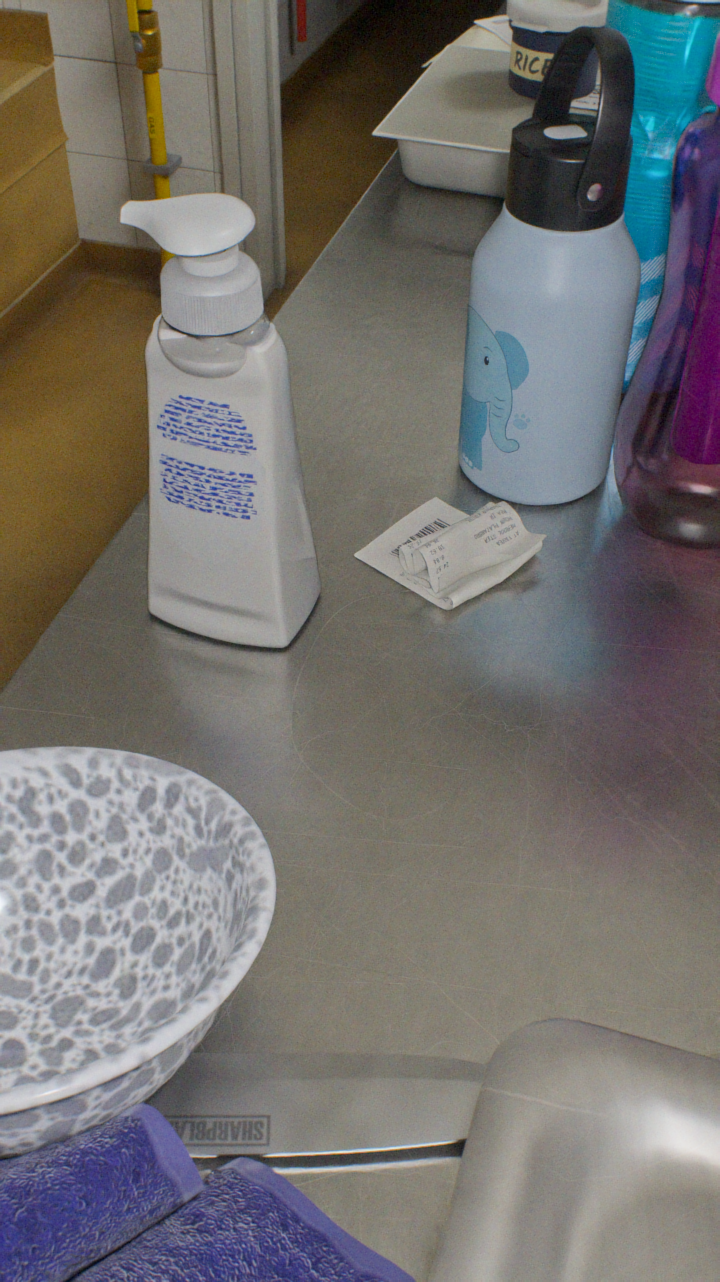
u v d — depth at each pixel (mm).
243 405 457
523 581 554
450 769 475
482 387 565
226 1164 349
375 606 542
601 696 503
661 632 531
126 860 416
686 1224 289
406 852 446
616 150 487
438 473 613
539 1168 296
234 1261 319
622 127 482
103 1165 304
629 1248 285
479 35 1077
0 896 416
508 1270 279
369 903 431
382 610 540
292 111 3694
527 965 413
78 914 417
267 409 456
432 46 4117
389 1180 361
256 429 461
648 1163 301
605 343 539
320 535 577
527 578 556
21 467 2395
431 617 537
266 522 484
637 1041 320
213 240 414
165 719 493
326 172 3388
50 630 529
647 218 585
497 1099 308
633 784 470
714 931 423
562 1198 295
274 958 415
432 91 896
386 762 477
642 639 528
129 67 2588
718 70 445
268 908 347
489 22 1098
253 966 412
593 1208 294
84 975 407
